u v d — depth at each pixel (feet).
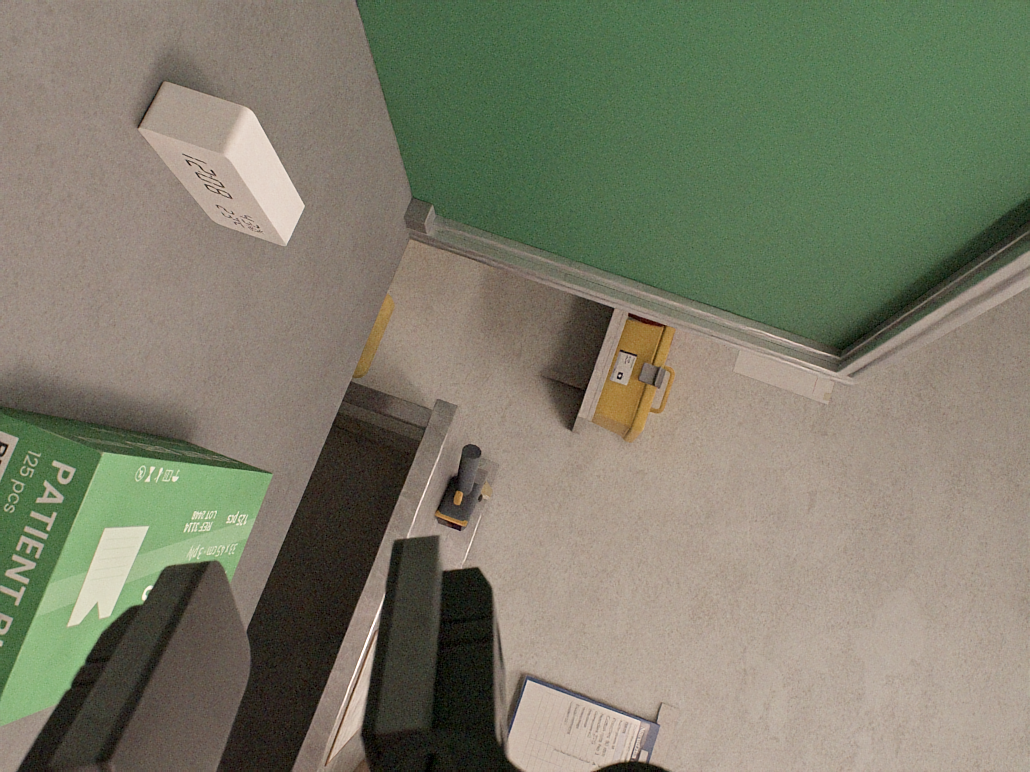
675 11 2.186
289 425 3.426
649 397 5.912
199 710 0.339
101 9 1.558
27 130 1.482
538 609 6.163
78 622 1.651
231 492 2.222
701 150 2.771
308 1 2.341
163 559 1.945
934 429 6.469
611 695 6.010
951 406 6.513
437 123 3.244
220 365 2.596
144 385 2.187
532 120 2.972
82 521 1.540
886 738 5.920
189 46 1.869
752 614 6.140
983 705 5.967
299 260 2.931
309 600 6.191
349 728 4.487
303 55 2.426
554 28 2.432
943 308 2.946
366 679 4.485
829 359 3.984
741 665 6.053
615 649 6.088
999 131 2.177
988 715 5.950
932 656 6.055
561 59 2.565
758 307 3.843
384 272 4.019
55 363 1.789
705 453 6.438
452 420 4.444
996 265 2.607
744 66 2.296
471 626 0.327
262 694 6.030
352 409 6.547
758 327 3.995
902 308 3.339
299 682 6.049
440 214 4.138
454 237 4.123
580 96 2.721
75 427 1.773
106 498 1.597
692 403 6.537
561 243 3.948
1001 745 5.899
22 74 1.426
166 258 2.081
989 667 6.031
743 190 2.918
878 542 6.260
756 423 6.493
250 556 3.505
